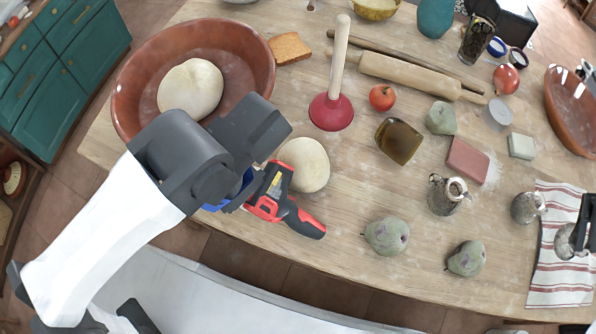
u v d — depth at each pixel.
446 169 0.618
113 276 0.597
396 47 0.777
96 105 1.779
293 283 1.298
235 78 0.723
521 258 0.513
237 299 0.582
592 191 0.558
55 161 1.587
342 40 0.473
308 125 0.675
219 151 0.241
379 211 0.586
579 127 0.641
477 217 0.566
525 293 0.474
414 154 0.637
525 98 0.703
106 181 0.223
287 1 0.872
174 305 0.573
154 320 0.555
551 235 0.504
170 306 0.572
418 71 0.666
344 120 0.651
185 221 1.278
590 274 0.433
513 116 0.675
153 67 0.731
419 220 0.573
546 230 0.511
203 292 0.588
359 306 1.236
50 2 1.086
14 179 1.330
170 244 1.383
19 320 1.096
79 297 0.199
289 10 0.851
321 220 0.583
